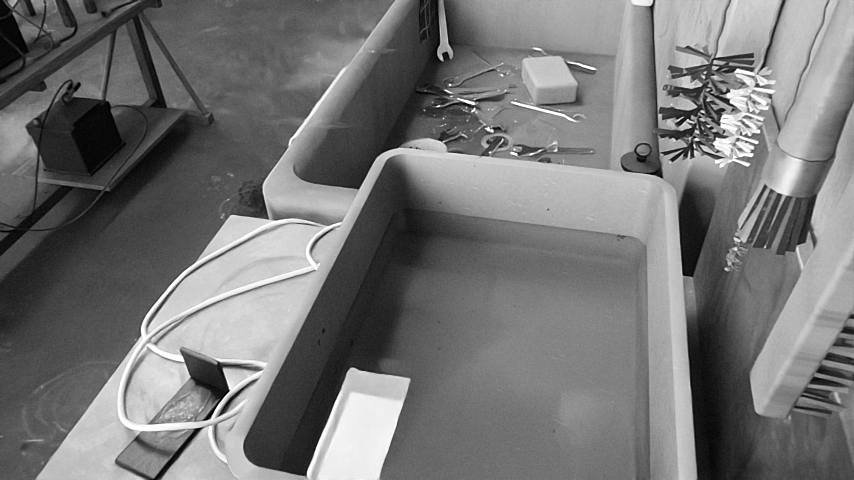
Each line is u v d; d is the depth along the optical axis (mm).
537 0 1449
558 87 1303
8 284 1979
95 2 2160
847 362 283
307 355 511
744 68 515
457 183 675
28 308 1900
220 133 2606
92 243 2114
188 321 680
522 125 1272
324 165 952
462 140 1230
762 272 472
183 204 2259
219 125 2653
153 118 2473
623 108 1041
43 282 1981
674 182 742
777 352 296
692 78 507
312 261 728
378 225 657
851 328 285
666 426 445
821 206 419
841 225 252
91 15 2089
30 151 2544
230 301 700
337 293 562
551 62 1372
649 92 999
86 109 2168
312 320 514
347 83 1046
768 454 410
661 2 1138
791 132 305
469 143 1229
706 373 593
